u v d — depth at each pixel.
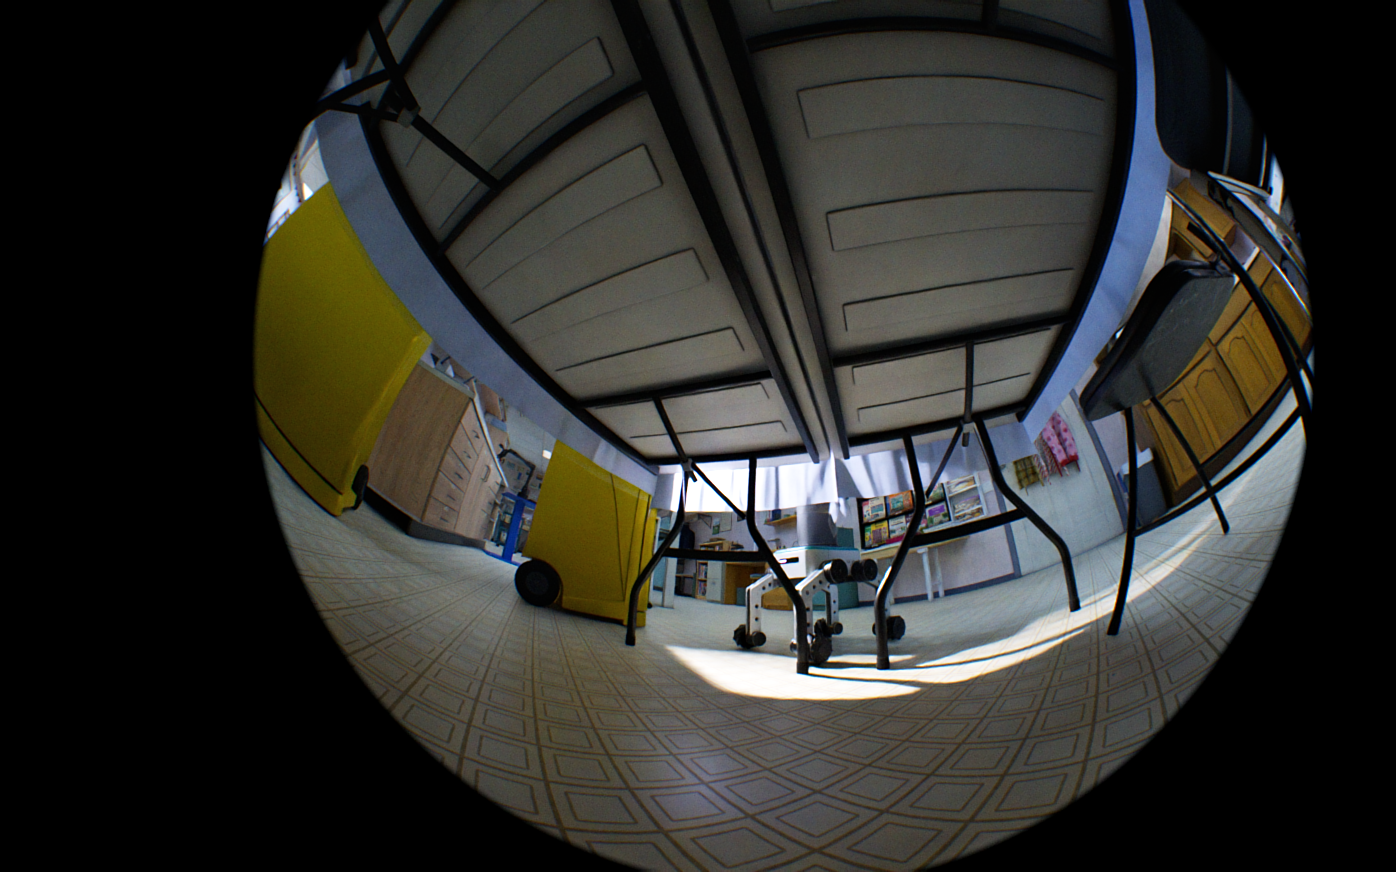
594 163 0.353
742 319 0.593
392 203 0.254
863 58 0.265
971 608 1.065
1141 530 0.235
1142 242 0.308
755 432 0.911
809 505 1.147
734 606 3.211
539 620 0.548
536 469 6.375
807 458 1.072
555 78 0.238
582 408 0.795
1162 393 0.971
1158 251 0.330
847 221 0.439
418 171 0.250
